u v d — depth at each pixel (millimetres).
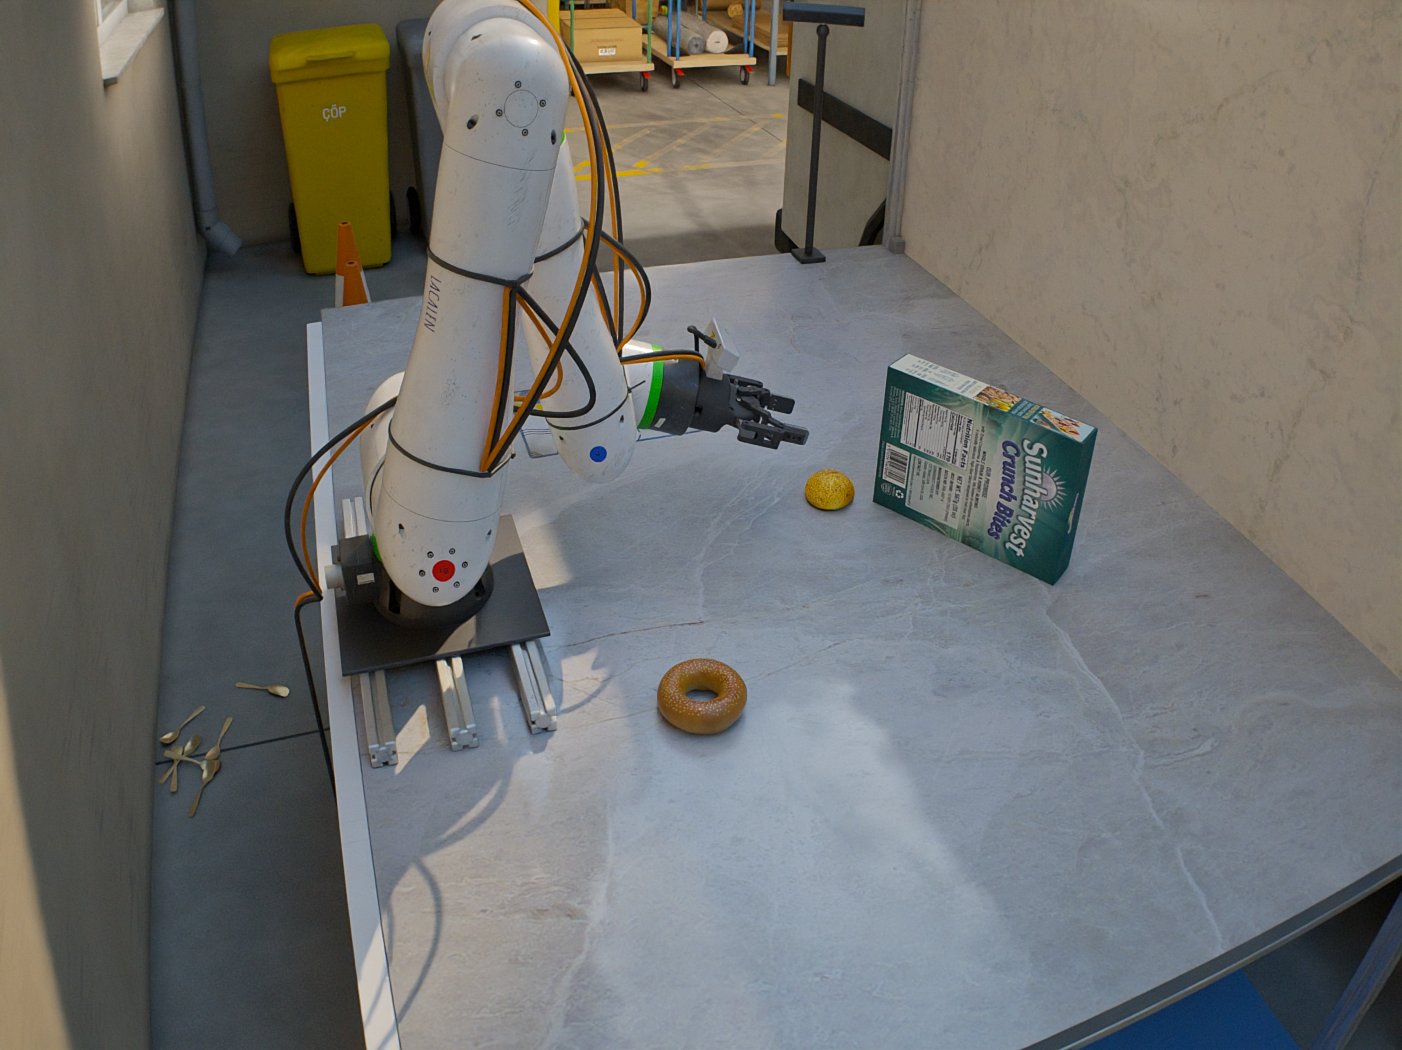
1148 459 1746
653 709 1239
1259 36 1374
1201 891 1038
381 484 1096
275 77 3849
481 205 909
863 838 1096
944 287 2301
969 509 1500
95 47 2351
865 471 1677
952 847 1088
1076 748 1206
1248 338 1506
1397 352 1249
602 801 1124
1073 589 1451
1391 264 1235
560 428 1264
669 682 1226
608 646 1324
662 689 1222
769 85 7378
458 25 938
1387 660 1325
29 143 1713
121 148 2663
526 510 1555
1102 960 974
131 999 1599
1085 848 1087
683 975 957
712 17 8340
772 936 996
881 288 2278
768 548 1503
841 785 1155
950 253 2272
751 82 7443
